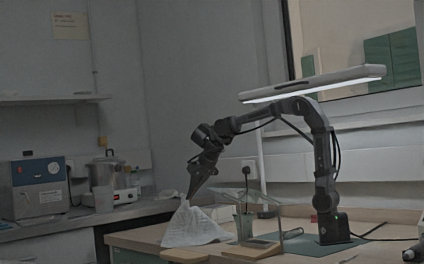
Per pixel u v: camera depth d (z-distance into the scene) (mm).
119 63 2965
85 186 2786
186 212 1767
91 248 2150
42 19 2720
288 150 2126
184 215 1769
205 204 2484
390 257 1284
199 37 2574
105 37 2926
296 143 2087
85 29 2854
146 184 3006
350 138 1870
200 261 1530
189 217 1775
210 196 2505
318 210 1498
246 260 1411
